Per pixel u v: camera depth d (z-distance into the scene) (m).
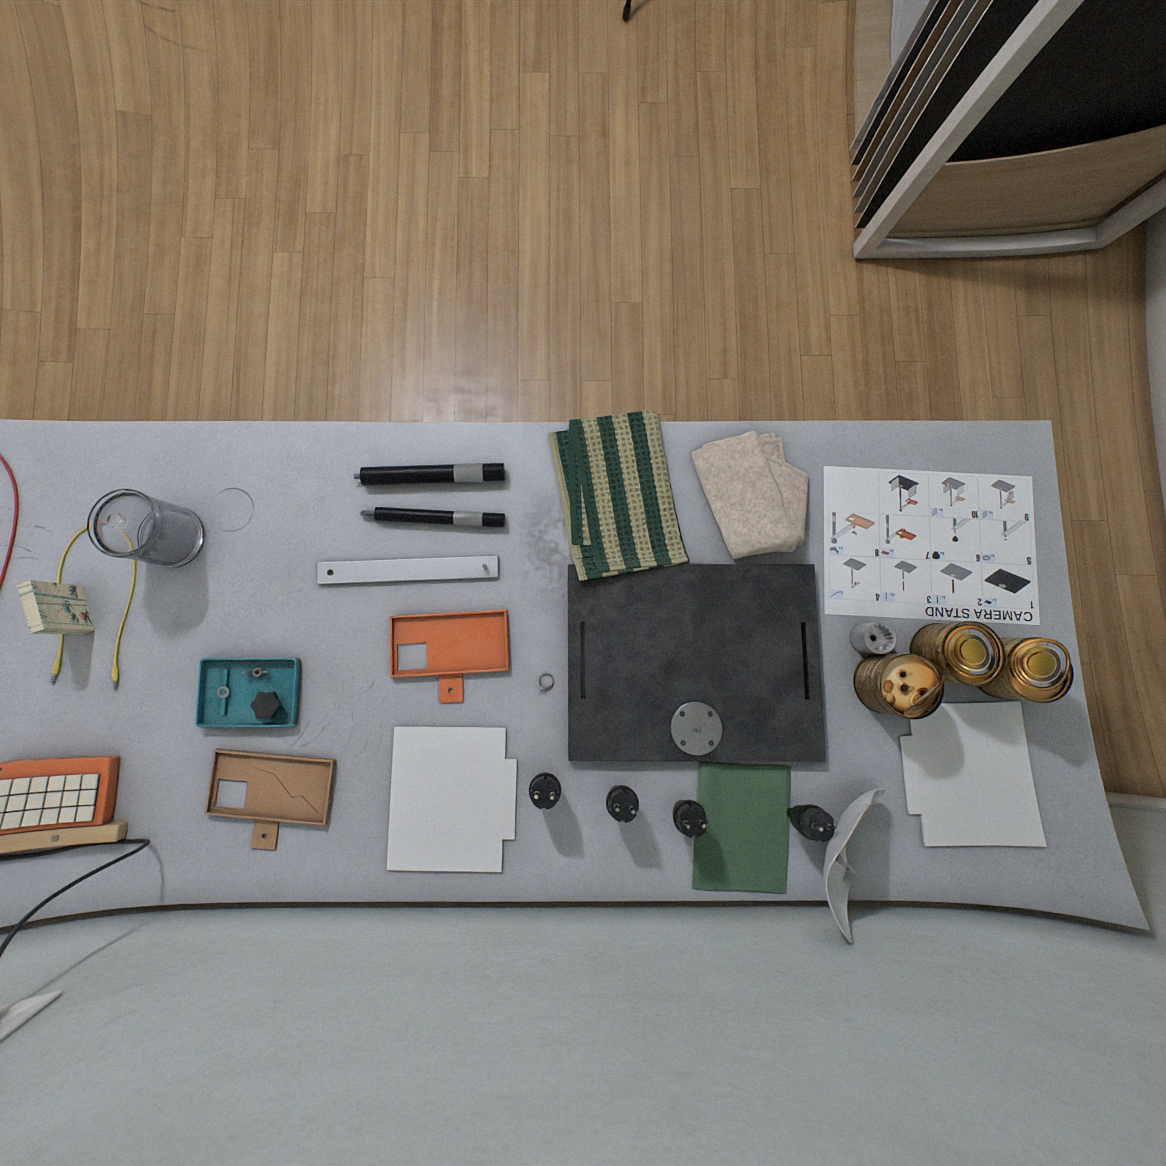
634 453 0.968
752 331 1.812
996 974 0.747
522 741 0.920
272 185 1.872
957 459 0.978
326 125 1.898
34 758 0.912
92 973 0.764
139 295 1.824
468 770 0.909
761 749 0.901
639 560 0.935
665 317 1.817
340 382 1.789
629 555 0.942
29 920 0.890
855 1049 0.599
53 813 0.879
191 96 1.907
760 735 0.904
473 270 1.836
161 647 0.937
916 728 0.918
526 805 0.908
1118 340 1.807
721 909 0.894
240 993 0.689
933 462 0.977
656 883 0.894
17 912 0.891
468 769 0.910
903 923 0.852
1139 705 1.673
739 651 0.920
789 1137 0.505
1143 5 1.386
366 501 0.968
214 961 0.758
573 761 0.916
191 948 0.792
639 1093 0.534
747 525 0.927
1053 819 0.907
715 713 0.903
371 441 0.981
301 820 0.896
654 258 1.842
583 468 0.965
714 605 0.929
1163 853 1.253
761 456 0.947
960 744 0.915
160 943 0.811
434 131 1.896
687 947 0.781
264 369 1.794
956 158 1.587
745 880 0.892
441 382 1.790
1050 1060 0.634
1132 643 1.694
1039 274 1.835
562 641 0.939
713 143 1.892
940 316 1.819
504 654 0.933
